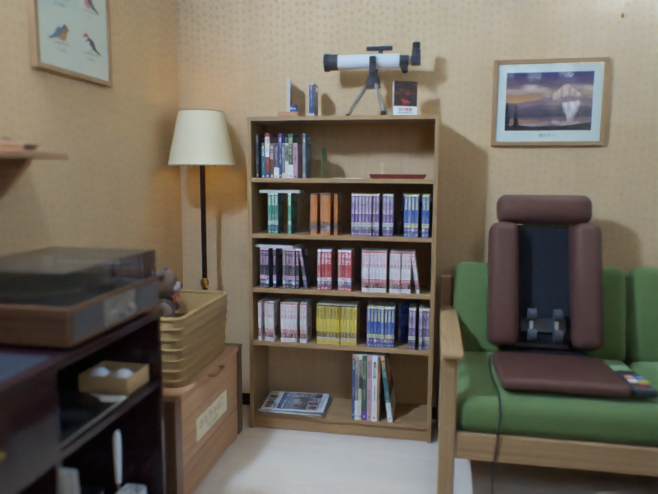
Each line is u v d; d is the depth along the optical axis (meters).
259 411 2.584
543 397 1.908
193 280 2.848
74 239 1.982
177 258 2.786
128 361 1.747
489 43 2.471
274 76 2.653
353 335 2.496
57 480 1.273
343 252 2.459
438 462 1.932
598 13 2.382
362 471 2.233
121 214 2.275
